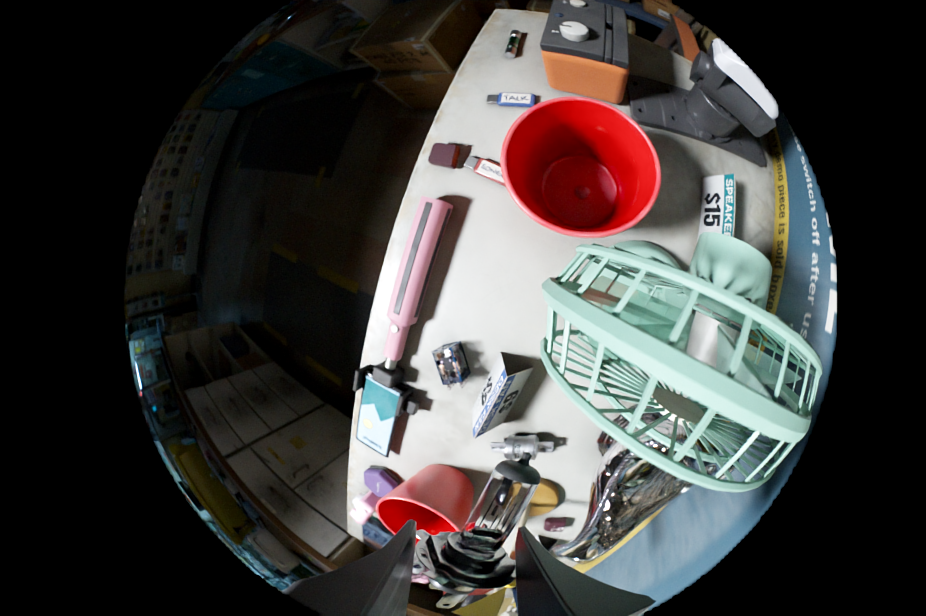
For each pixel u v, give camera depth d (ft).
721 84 0.311
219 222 5.980
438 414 1.078
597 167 0.803
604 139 0.659
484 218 0.947
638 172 0.607
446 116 0.937
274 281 5.113
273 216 4.996
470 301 0.991
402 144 3.998
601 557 0.862
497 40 0.833
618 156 0.679
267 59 2.524
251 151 5.248
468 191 0.950
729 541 0.208
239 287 5.687
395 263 1.053
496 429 1.021
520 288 0.942
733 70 0.203
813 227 0.306
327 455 3.469
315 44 2.736
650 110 0.704
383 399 1.078
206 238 6.436
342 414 4.540
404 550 0.217
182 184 4.725
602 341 0.213
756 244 0.669
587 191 0.816
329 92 4.331
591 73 0.611
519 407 0.987
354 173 4.285
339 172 4.373
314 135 4.483
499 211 0.931
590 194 0.820
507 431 1.010
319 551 1.783
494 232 0.943
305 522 2.118
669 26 0.997
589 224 0.834
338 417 4.416
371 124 4.114
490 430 1.028
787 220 0.507
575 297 0.257
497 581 0.214
